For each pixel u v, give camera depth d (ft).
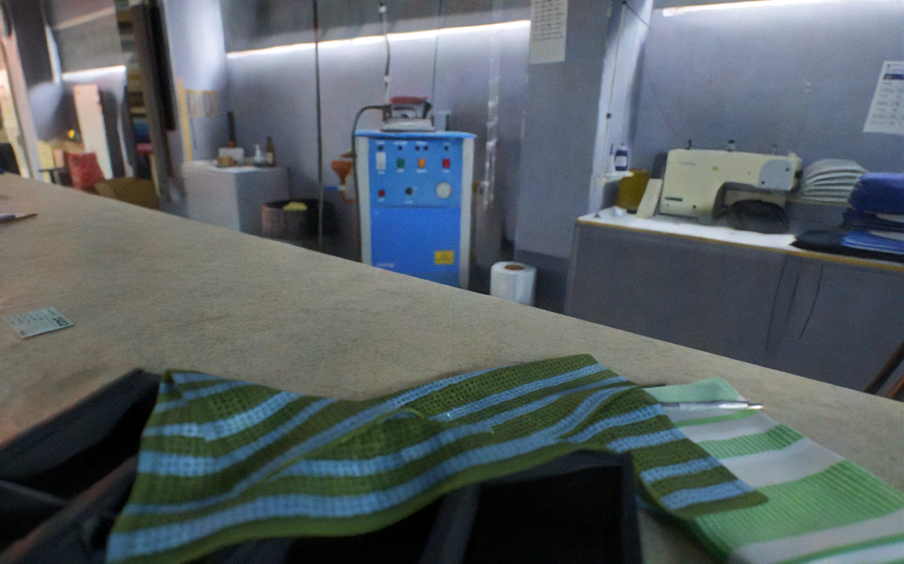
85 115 16.883
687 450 1.395
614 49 5.624
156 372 1.830
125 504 1.008
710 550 1.084
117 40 14.500
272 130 11.449
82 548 0.919
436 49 7.613
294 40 10.001
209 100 11.690
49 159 17.308
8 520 1.026
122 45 11.335
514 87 7.663
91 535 0.920
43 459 1.167
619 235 5.345
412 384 1.797
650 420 1.521
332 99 10.045
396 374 1.865
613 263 5.452
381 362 1.953
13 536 1.042
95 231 3.966
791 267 4.479
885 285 4.105
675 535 1.161
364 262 7.145
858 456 1.451
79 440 1.255
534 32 5.868
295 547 1.033
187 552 0.845
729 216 5.344
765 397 1.764
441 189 6.915
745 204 5.252
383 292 2.728
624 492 1.002
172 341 2.084
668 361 2.017
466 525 1.038
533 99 6.096
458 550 0.974
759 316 4.722
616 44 5.639
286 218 9.511
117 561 0.825
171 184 12.327
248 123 11.934
